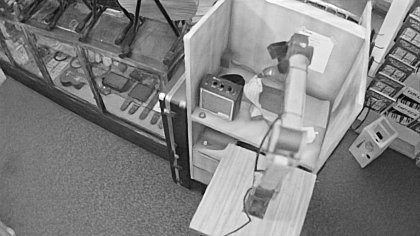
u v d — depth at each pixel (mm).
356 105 799
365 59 903
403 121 2043
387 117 2136
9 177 1983
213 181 1066
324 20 1023
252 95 1183
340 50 1079
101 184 2018
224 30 1206
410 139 2201
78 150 2166
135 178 2060
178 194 2006
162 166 2124
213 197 1030
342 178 2097
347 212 1938
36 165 2066
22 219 1801
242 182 1066
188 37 915
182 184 1991
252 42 1272
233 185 1059
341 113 1004
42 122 2302
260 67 1364
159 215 1913
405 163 2173
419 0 1259
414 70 1605
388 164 2168
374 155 1973
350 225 1879
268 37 1210
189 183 1920
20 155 2105
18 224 1774
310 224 1894
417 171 2126
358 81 884
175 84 1317
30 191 1937
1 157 2079
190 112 1235
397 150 2234
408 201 1968
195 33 941
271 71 945
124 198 1969
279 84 1368
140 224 1869
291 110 694
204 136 1524
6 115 2332
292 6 1063
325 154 1032
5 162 2056
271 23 1147
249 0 1108
